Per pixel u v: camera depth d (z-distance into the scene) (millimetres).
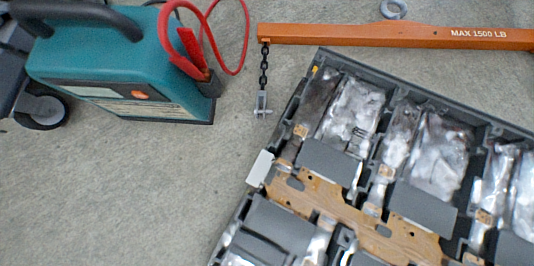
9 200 451
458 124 331
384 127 331
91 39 279
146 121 494
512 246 272
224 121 489
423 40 501
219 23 570
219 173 455
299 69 523
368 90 352
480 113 317
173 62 288
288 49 540
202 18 307
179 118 452
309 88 355
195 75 341
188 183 451
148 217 434
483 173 295
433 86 500
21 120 414
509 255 269
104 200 446
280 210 291
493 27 542
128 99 347
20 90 373
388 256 282
